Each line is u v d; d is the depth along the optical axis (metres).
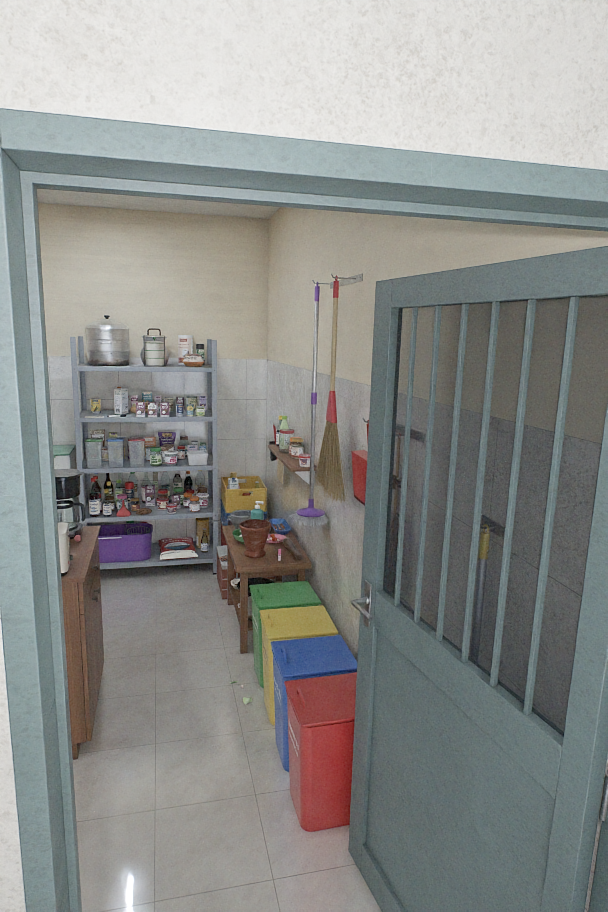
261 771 2.585
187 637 3.705
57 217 4.334
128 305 4.567
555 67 0.672
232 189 0.692
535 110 0.677
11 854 0.718
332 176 0.638
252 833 2.263
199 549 4.849
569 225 0.804
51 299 4.437
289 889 2.039
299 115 0.621
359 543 2.703
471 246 1.682
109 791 2.452
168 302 4.629
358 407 2.671
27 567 0.649
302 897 2.011
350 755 2.229
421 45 0.634
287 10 0.598
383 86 0.634
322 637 2.762
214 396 4.397
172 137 0.594
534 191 0.692
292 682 2.398
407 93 0.641
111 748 2.704
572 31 0.668
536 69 0.668
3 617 0.654
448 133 0.660
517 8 0.649
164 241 4.532
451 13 0.635
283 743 2.563
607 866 1.138
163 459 4.532
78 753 2.658
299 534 3.885
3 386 0.606
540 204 0.738
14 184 0.615
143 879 2.062
